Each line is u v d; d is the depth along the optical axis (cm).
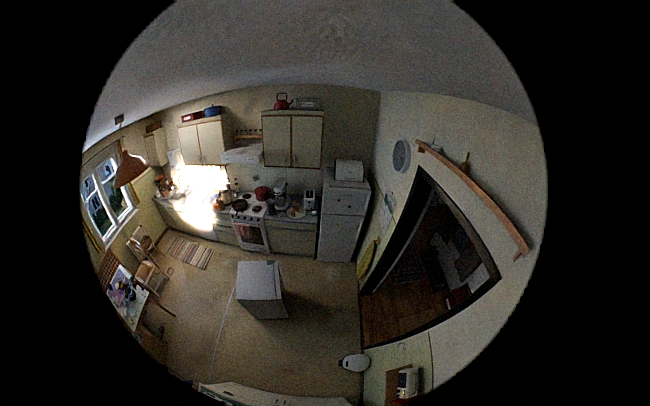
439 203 377.2
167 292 155.6
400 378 35.0
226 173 248.9
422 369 33.1
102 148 80.0
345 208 198.6
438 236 256.9
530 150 14.2
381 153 186.1
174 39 11.6
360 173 198.1
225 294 190.6
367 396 54.1
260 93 189.0
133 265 145.4
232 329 144.1
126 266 124.8
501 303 15.7
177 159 231.0
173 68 26.7
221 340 123.8
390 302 190.6
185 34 12.1
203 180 266.5
